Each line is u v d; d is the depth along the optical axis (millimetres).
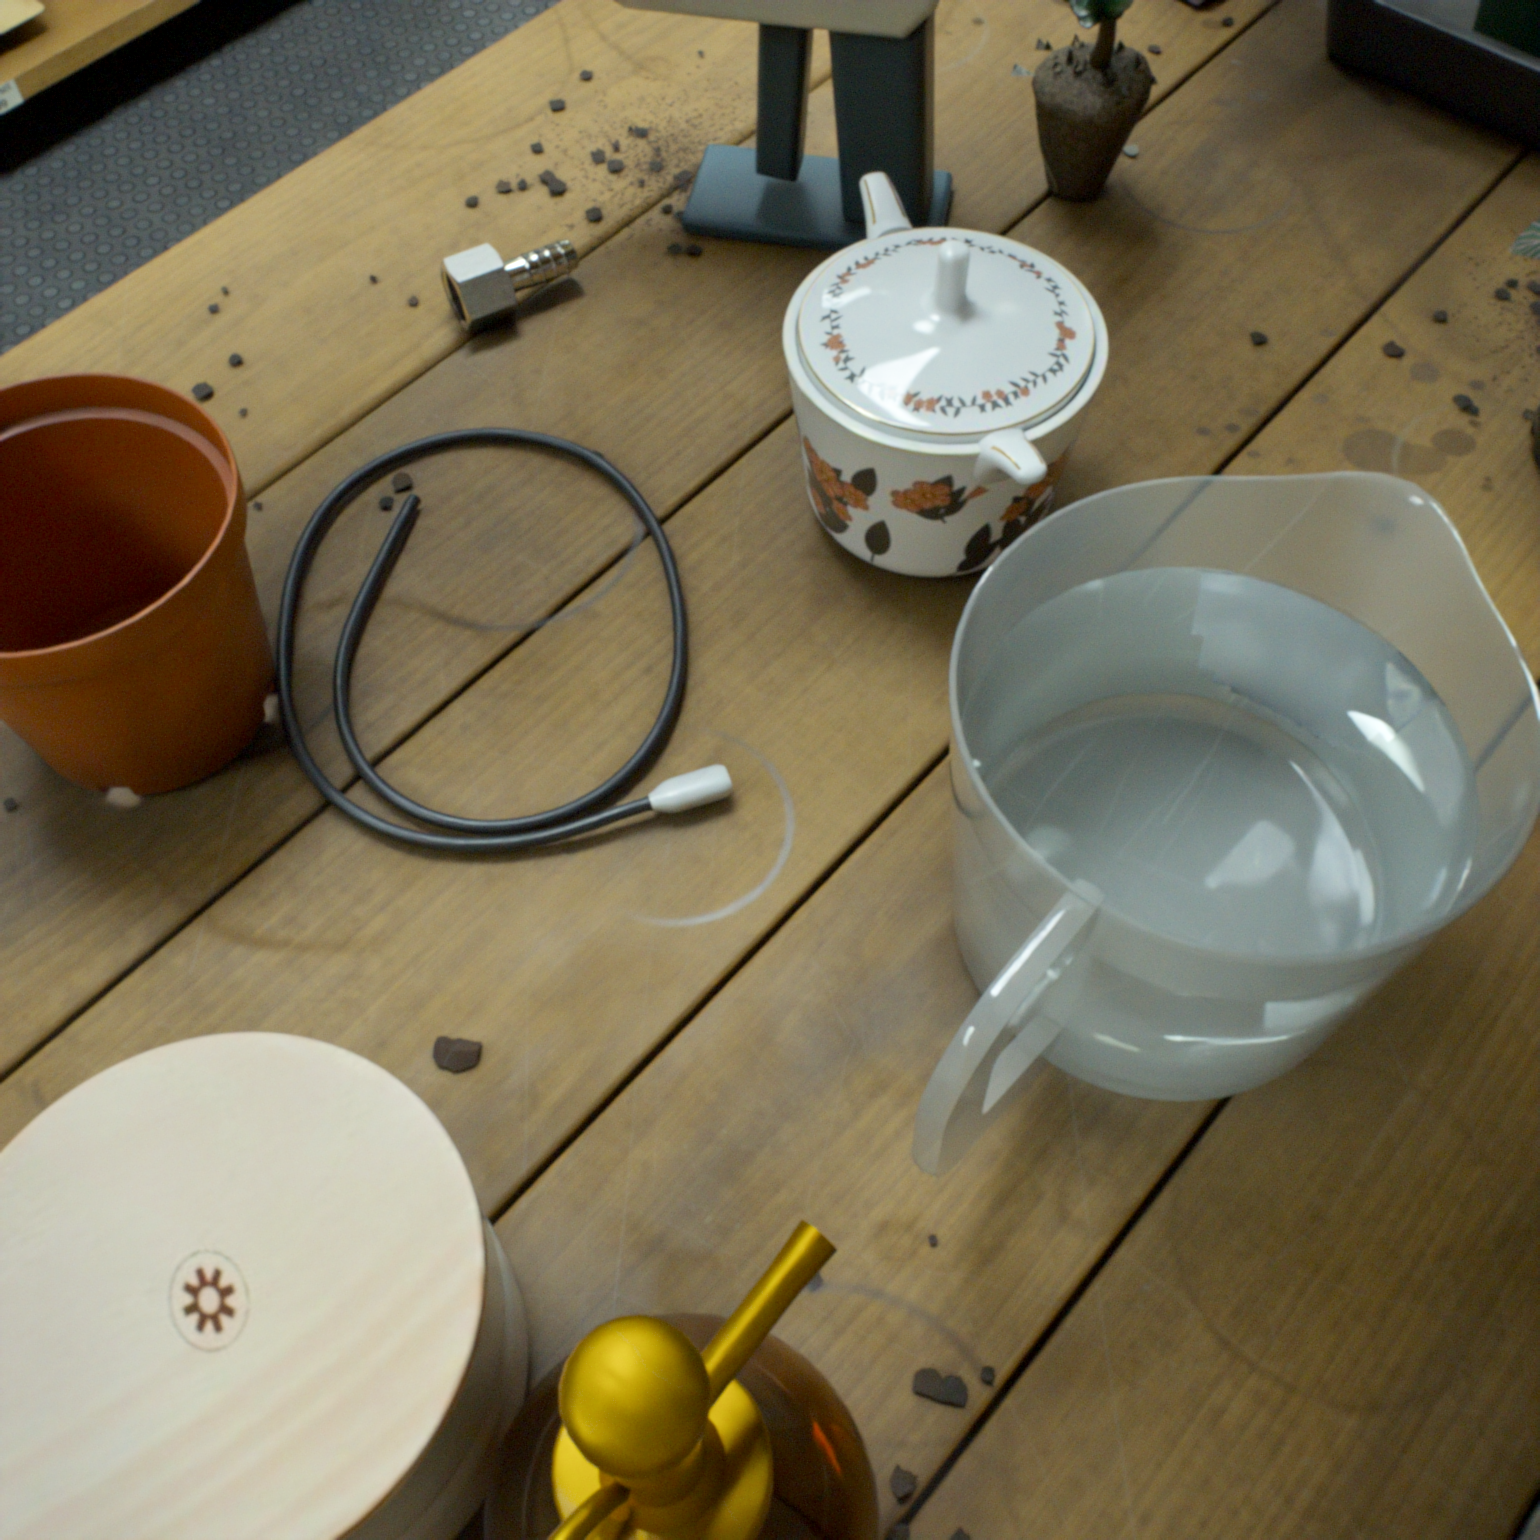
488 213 626
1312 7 693
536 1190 419
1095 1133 426
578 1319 401
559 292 601
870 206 502
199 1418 313
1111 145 595
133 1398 315
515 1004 447
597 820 469
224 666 456
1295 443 557
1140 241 614
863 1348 397
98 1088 347
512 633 516
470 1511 365
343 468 555
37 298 1885
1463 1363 394
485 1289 326
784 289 601
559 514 543
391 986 451
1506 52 608
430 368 585
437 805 482
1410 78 648
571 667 509
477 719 499
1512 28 640
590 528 539
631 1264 409
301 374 580
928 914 461
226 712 470
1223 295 597
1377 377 574
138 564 506
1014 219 622
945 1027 442
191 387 577
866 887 466
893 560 507
